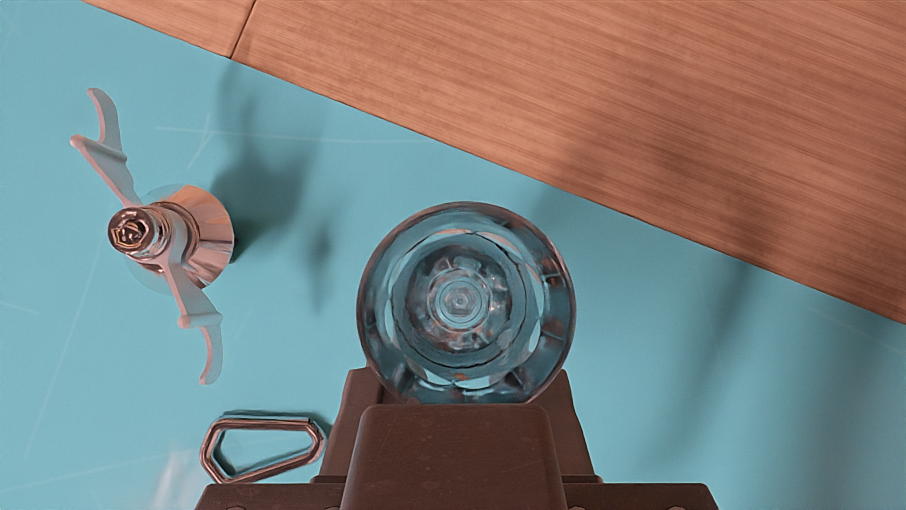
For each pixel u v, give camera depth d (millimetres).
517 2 333
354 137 328
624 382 320
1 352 321
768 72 331
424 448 102
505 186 326
